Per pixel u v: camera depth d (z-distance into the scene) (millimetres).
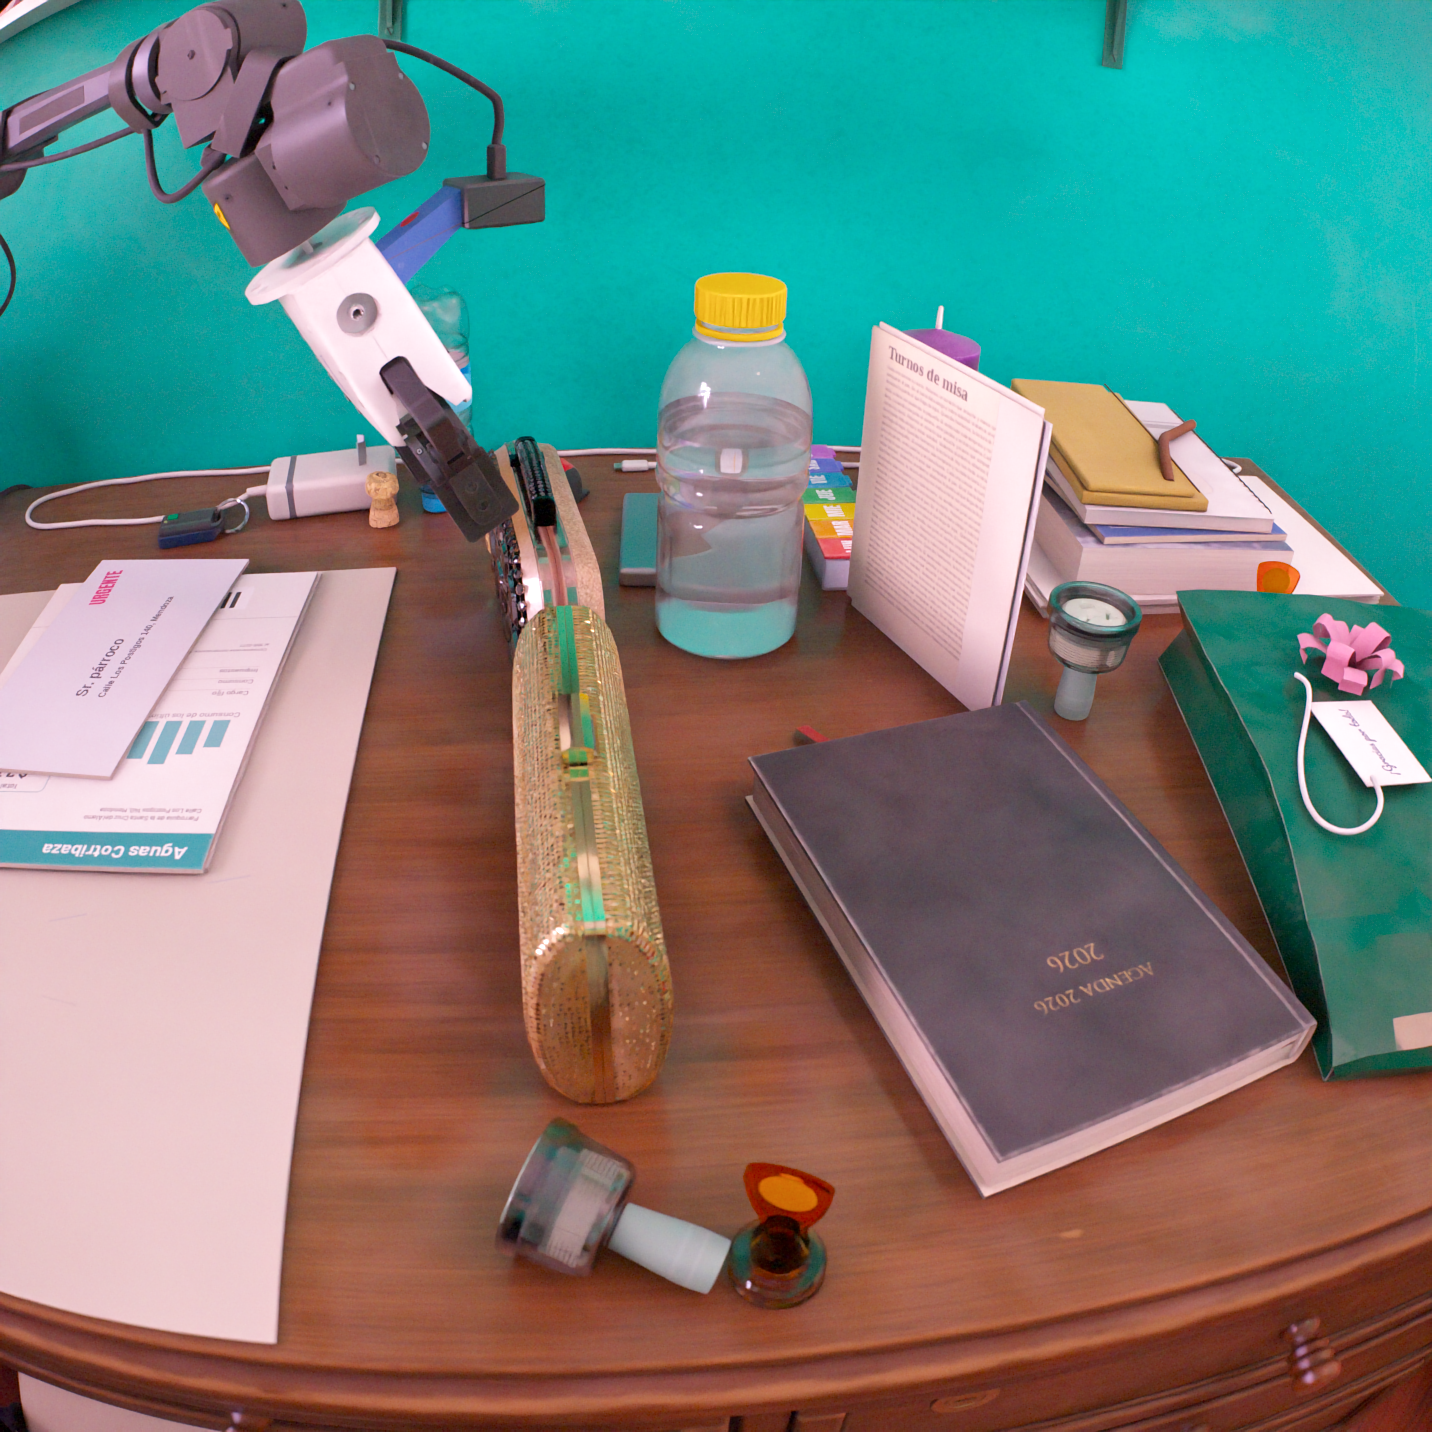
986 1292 377
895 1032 471
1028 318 947
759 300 589
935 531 651
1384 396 1020
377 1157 412
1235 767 604
